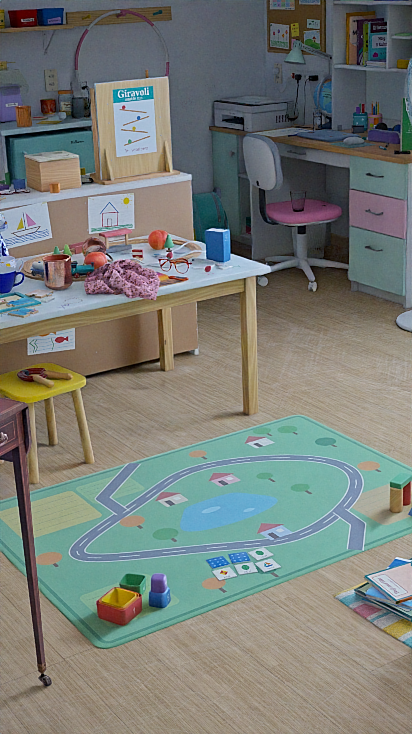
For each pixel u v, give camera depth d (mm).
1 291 3823
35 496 3636
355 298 5670
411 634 2807
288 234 6563
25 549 2550
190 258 4128
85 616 2944
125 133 4534
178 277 3931
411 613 2861
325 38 6420
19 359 4449
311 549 3239
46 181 4395
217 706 2570
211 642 2816
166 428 4148
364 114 6094
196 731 2487
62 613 2968
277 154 5566
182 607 2969
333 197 6682
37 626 2617
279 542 3286
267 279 5941
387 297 5615
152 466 3824
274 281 6032
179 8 6536
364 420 4151
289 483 3659
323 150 5685
